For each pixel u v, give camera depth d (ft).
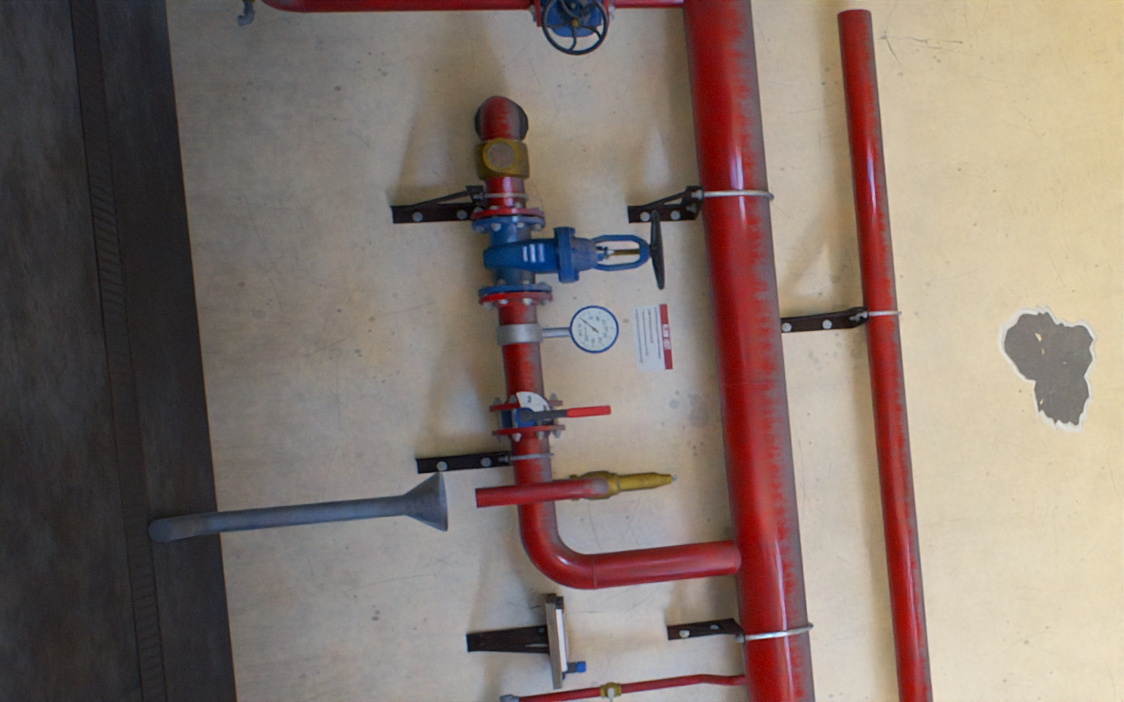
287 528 14.236
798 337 15.497
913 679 14.998
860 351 15.666
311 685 14.295
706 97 14.256
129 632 11.107
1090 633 16.337
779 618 14.371
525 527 13.966
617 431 15.026
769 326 14.396
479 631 14.690
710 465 15.267
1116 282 16.403
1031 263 16.149
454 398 14.623
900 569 14.971
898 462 14.945
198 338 13.974
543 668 14.848
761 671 14.396
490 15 14.699
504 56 14.734
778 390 14.450
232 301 14.106
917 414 15.827
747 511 14.350
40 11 10.456
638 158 15.071
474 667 14.679
